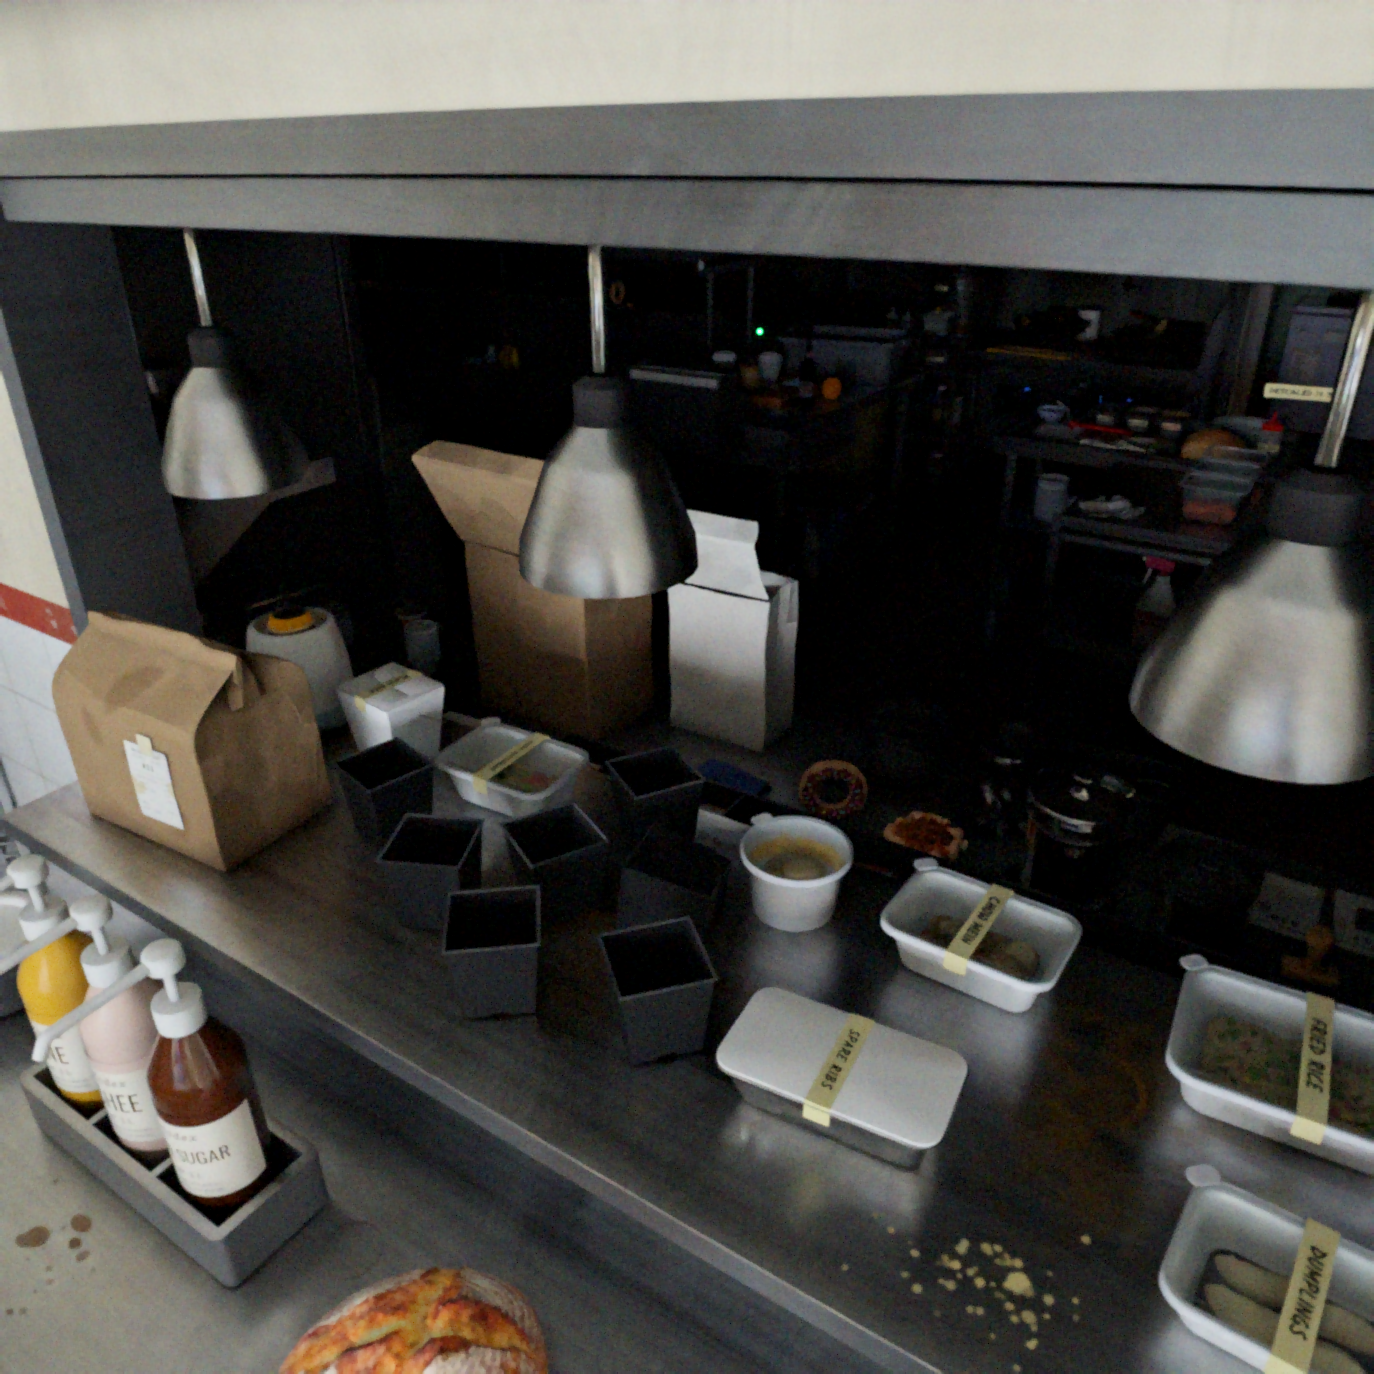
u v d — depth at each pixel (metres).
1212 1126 0.894
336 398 2.133
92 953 0.920
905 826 1.527
